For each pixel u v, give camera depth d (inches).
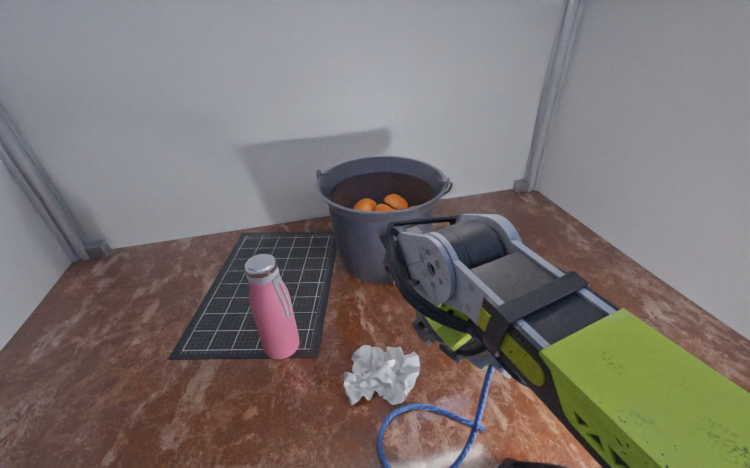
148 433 23.39
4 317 30.07
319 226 43.73
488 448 22.13
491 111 43.71
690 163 30.50
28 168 33.13
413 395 25.12
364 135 41.20
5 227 31.49
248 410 24.45
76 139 34.15
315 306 32.36
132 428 23.70
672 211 32.54
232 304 32.77
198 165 38.20
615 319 8.20
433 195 35.29
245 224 43.31
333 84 37.36
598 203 40.35
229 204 41.43
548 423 23.34
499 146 46.70
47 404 25.37
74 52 30.80
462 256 10.22
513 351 8.35
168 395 25.52
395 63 37.83
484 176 48.65
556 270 9.72
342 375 26.55
